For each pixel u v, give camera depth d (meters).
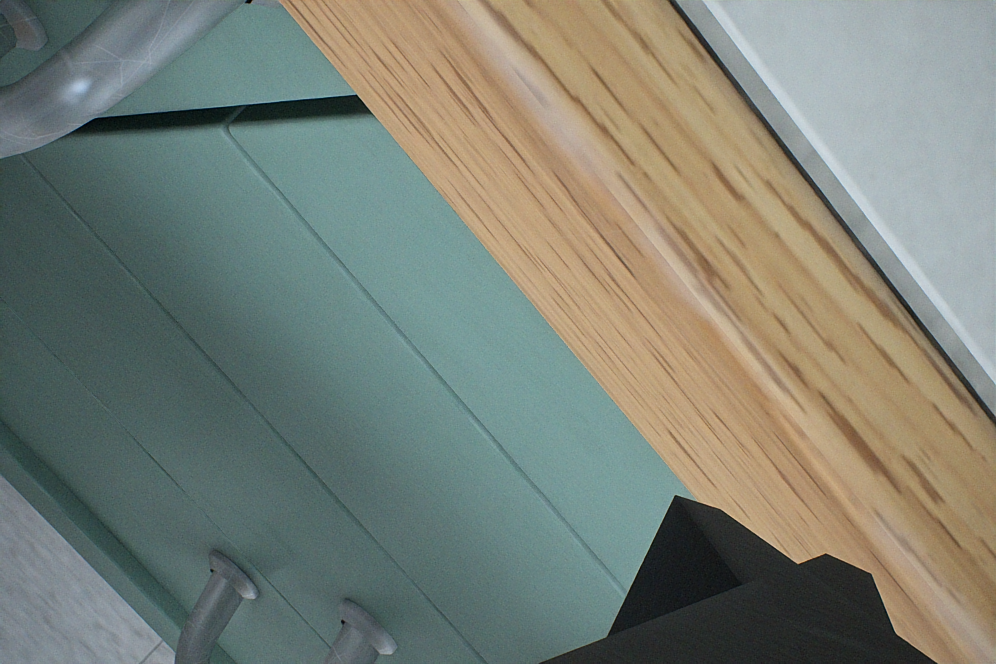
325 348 0.511
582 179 0.274
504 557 0.536
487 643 0.614
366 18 0.283
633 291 0.288
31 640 1.173
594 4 0.270
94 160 0.529
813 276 0.285
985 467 0.297
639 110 0.273
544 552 0.509
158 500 0.805
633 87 0.273
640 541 0.455
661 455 0.326
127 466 0.798
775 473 0.300
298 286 0.490
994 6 0.295
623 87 0.272
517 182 0.288
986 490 0.297
